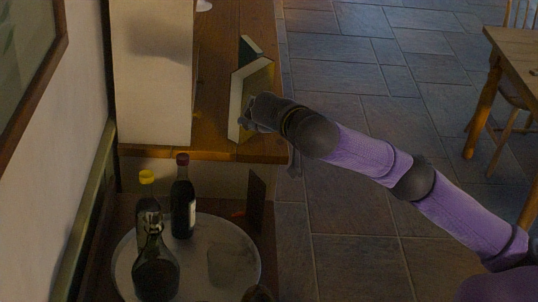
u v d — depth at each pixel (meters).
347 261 2.646
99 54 1.551
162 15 1.476
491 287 1.075
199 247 1.515
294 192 2.988
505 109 3.829
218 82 2.019
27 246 1.033
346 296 2.486
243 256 1.504
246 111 1.088
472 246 1.165
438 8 5.082
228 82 2.025
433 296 2.525
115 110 1.745
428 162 1.149
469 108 3.795
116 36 1.505
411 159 1.123
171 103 1.631
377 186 3.084
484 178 3.220
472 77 4.136
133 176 1.779
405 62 4.226
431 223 2.894
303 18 4.651
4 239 0.916
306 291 2.490
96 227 1.447
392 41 4.471
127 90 1.601
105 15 1.596
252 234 1.575
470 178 3.209
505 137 3.112
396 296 2.509
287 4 4.841
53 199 1.187
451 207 1.132
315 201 2.948
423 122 3.612
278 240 2.712
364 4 4.992
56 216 1.216
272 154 1.727
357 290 2.517
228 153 1.715
